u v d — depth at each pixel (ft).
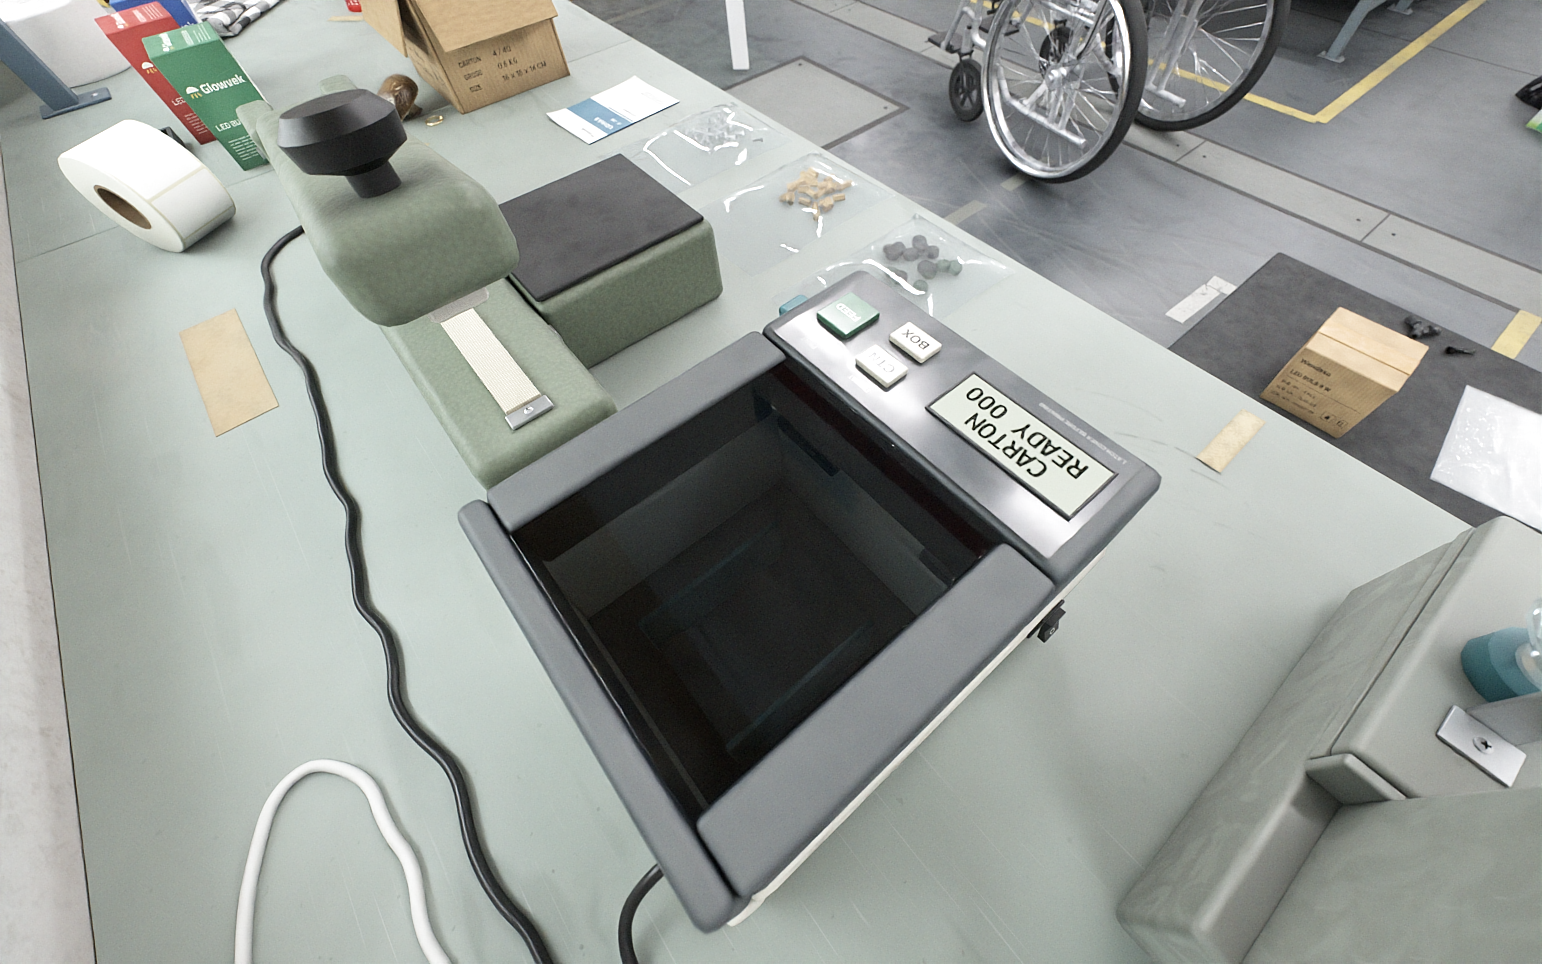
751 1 9.641
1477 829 0.574
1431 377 3.984
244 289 1.869
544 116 2.412
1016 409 0.858
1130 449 1.406
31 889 0.993
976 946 0.912
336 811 1.048
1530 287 5.328
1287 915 0.690
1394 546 1.245
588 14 2.975
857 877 0.966
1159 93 6.566
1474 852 0.557
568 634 0.715
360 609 1.236
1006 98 6.596
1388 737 0.745
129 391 1.640
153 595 1.294
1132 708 1.091
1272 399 3.893
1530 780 0.713
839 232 1.912
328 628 1.237
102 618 1.269
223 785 1.078
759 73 8.222
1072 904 0.935
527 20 2.283
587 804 1.039
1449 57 7.721
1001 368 0.909
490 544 0.775
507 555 0.767
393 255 0.848
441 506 1.392
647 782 0.615
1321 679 0.957
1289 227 5.934
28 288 1.915
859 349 0.942
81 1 2.652
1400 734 0.746
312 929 0.956
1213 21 8.576
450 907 0.965
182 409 1.595
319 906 0.972
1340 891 0.653
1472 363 4.037
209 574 1.317
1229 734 1.061
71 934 1.003
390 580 1.292
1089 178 6.534
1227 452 1.386
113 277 1.929
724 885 0.569
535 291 1.399
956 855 0.977
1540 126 6.677
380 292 0.862
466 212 0.880
